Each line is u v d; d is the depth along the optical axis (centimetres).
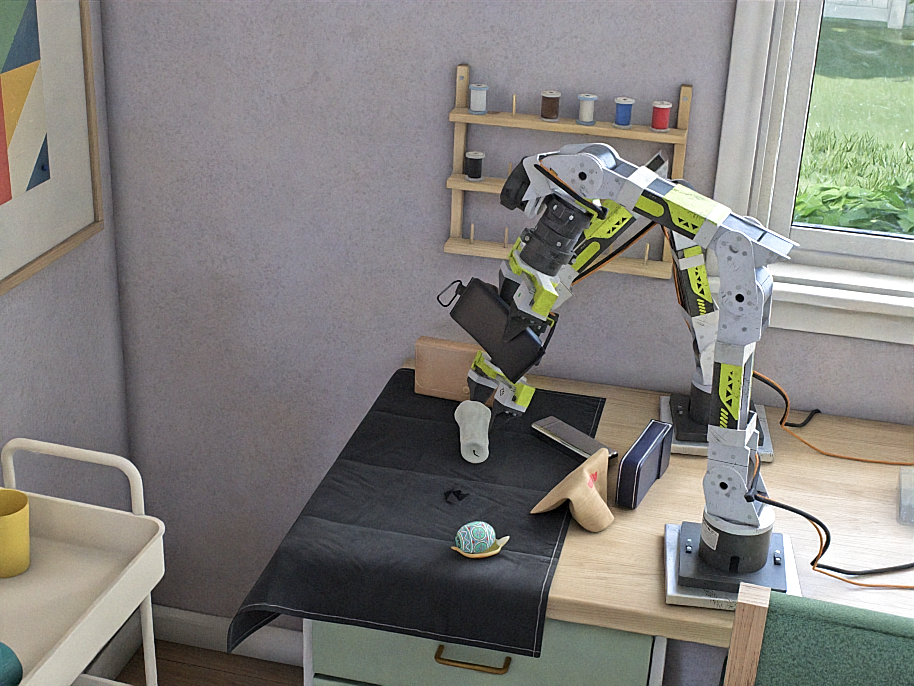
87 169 223.7
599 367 228.4
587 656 173.3
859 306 209.1
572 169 159.6
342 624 180.7
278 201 230.1
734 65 201.1
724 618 165.3
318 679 185.8
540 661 175.4
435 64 213.8
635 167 162.2
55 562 173.2
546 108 206.4
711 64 203.4
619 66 206.9
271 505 256.5
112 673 261.3
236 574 265.4
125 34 224.3
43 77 205.3
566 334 227.4
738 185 209.1
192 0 219.1
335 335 238.1
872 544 183.1
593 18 204.9
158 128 229.9
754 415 166.8
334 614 172.7
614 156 162.8
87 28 215.4
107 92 229.5
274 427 249.1
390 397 219.3
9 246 202.1
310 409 245.6
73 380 232.1
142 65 225.9
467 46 211.3
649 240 217.2
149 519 171.3
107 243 238.2
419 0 210.2
